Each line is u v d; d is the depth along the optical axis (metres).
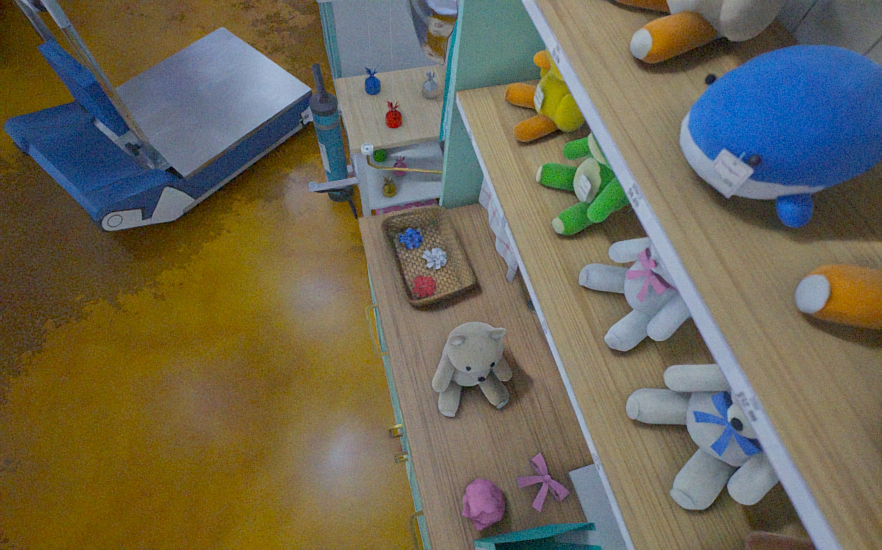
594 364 0.665
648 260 0.586
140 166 2.072
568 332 0.685
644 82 0.477
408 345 1.065
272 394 1.874
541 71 0.848
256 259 2.145
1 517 1.644
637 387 0.653
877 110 0.334
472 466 0.955
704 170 0.388
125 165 2.056
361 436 1.816
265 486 1.723
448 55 1.388
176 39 2.787
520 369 1.051
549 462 0.964
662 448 0.617
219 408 1.841
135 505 1.678
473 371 0.879
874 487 0.310
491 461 0.961
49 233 2.162
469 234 1.207
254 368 1.918
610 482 0.596
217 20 2.879
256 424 1.820
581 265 0.737
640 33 0.466
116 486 1.703
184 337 1.965
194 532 1.648
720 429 0.543
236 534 1.650
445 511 0.916
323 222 2.250
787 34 0.522
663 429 0.628
